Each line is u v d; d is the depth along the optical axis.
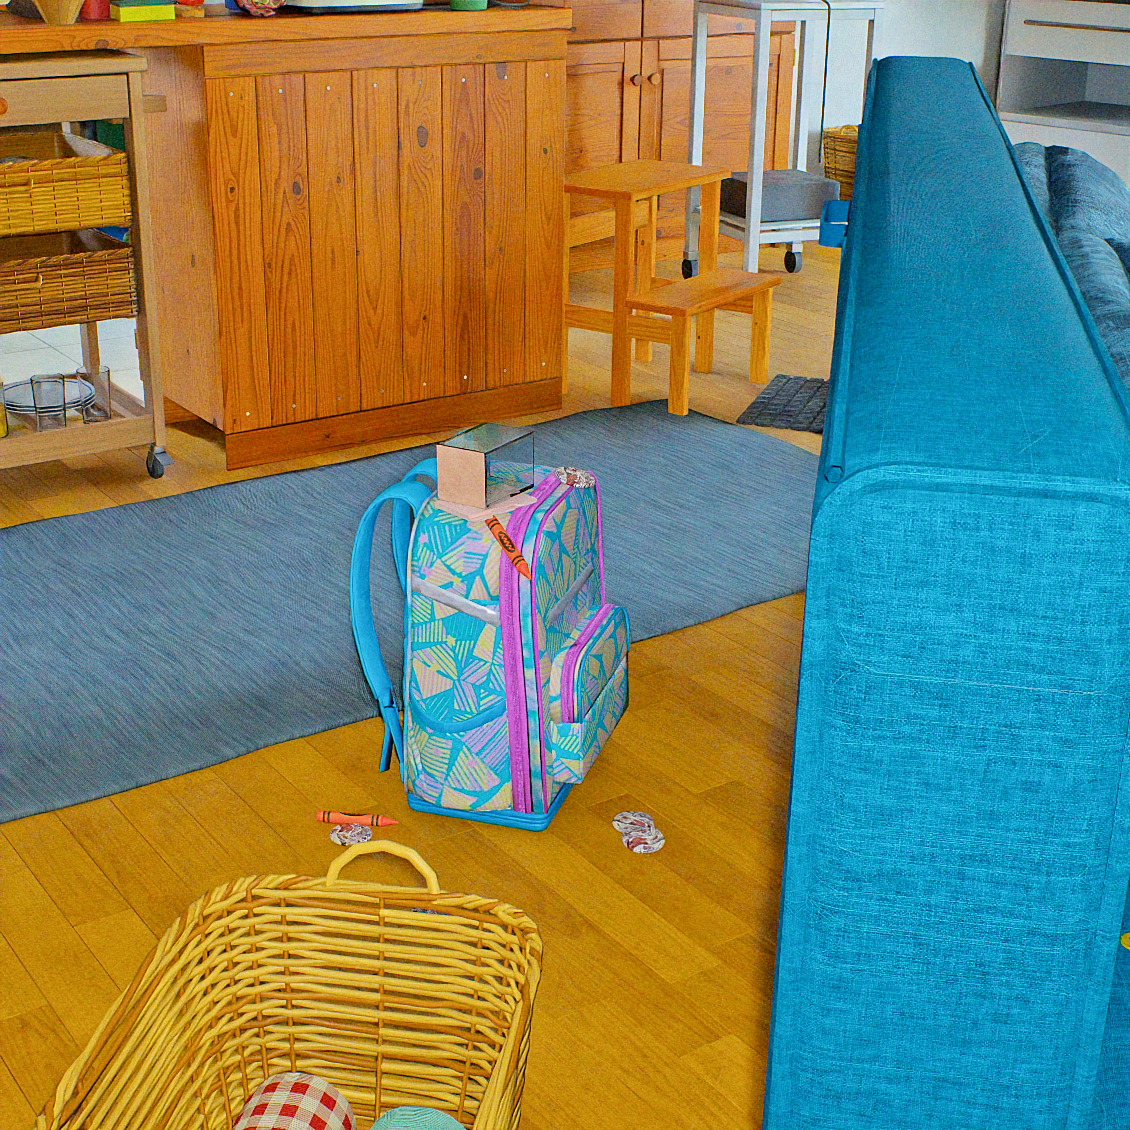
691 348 4.313
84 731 2.323
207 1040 1.504
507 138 3.502
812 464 3.427
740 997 1.797
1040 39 3.892
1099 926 0.810
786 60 5.282
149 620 2.675
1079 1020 0.831
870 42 4.613
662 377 4.055
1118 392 0.877
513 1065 1.293
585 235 3.856
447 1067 1.684
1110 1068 1.001
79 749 2.271
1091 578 0.744
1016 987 0.824
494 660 2.020
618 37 4.902
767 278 3.920
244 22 3.102
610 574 2.879
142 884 1.983
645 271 4.107
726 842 2.089
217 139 3.147
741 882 2.005
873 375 0.891
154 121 3.327
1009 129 4.007
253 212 3.233
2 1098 1.628
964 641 0.766
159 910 1.933
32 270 3.027
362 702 2.409
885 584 0.763
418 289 3.493
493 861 2.042
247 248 3.249
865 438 0.791
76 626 2.650
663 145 5.116
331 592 2.791
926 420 0.809
